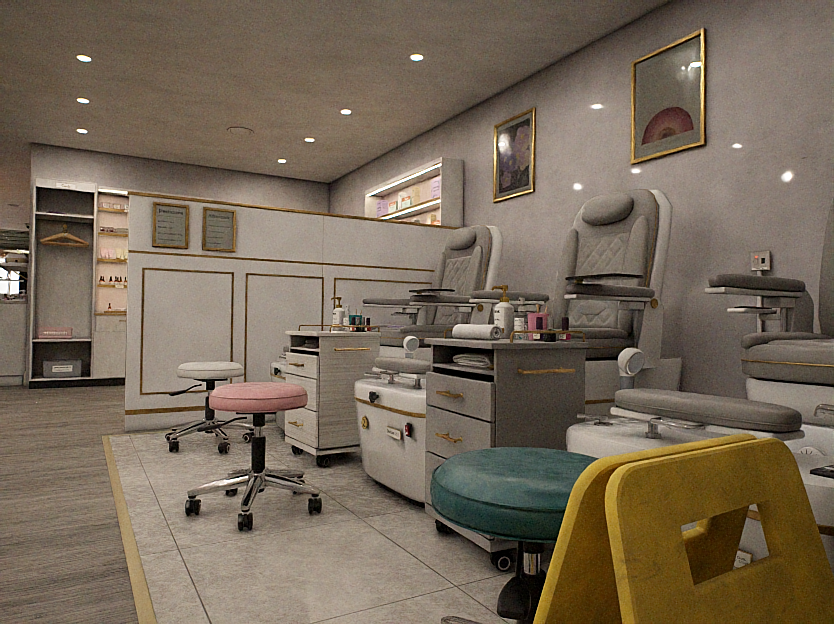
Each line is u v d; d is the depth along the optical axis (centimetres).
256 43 377.6
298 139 576.4
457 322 391.9
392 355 371.0
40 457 289.4
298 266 414.3
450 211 485.8
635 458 36.3
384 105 483.0
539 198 410.8
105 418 404.4
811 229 257.7
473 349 200.5
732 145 289.7
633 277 221.2
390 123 526.6
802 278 260.5
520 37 365.3
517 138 431.8
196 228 380.4
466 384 170.9
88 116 518.2
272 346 404.6
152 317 366.9
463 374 197.4
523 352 164.7
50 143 600.0
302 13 340.0
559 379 170.5
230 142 588.9
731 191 289.7
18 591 147.7
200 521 200.6
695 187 306.7
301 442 285.3
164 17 346.4
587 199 371.9
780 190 269.4
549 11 334.4
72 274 613.1
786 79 268.1
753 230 279.9
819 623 39.2
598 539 36.3
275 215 406.4
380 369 245.8
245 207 396.2
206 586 151.8
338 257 429.4
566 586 35.8
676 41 315.8
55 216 581.8
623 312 270.9
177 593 147.7
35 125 544.3
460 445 173.3
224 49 386.5
